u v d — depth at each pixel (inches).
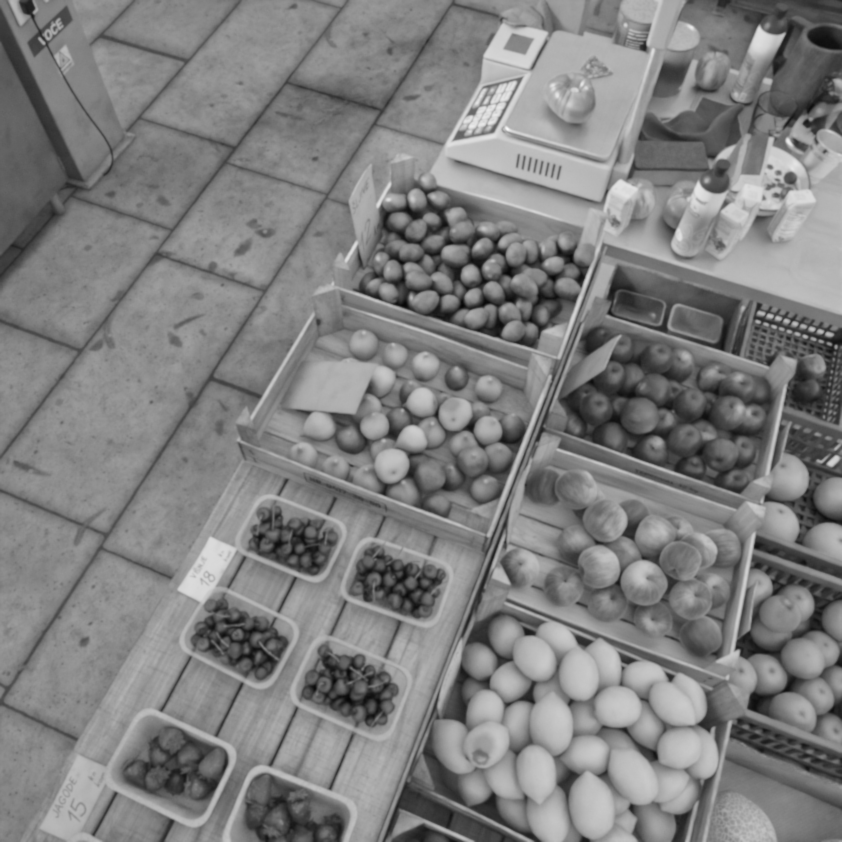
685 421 58.54
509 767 41.10
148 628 42.30
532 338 49.16
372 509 45.43
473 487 45.29
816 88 60.99
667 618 49.00
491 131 58.85
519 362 49.91
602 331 59.99
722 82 65.75
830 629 54.84
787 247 58.33
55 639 75.84
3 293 96.70
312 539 42.35
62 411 88.48
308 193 105.88
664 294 85.43
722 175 51.12
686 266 57.40
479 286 51.26
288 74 118.11
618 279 85.98
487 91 63.03
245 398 89.67
